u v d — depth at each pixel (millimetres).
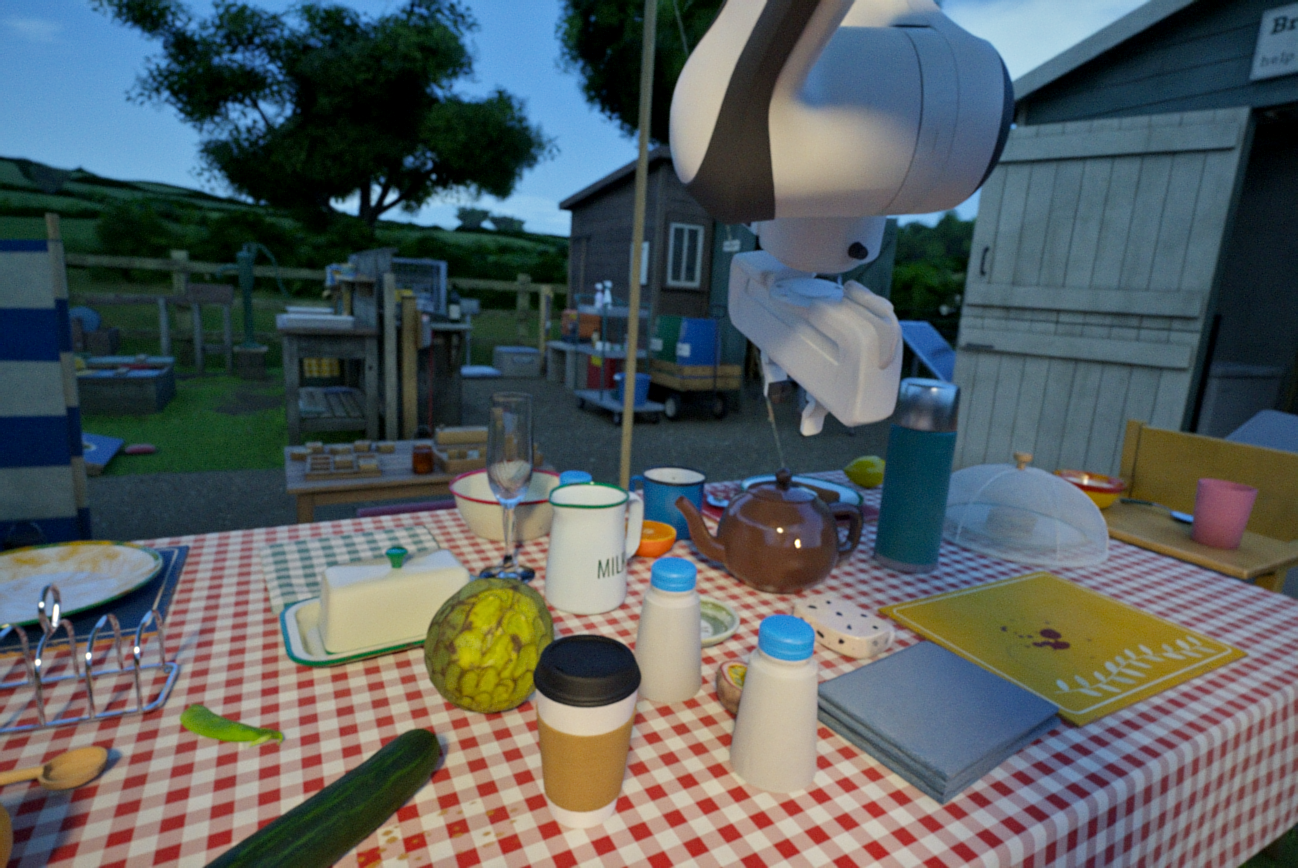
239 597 681
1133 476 1521
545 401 6321
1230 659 673
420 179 21362
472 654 483
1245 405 4129
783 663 451
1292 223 4521
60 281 2194
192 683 537
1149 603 808
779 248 474
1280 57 2680
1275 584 1071
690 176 353
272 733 478
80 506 2338
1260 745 607
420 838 403
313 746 475
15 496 2272
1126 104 3186
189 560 759
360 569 621
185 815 409
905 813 447
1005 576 862
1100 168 3079
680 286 6565
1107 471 3197
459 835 406
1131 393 3103
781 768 454
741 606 731
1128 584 862
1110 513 1188
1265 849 1399
